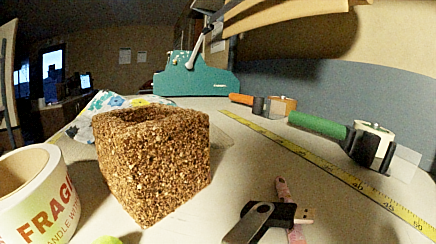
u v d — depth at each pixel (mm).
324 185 147
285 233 94
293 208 93
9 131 491
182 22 2595
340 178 154
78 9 1514
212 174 165
